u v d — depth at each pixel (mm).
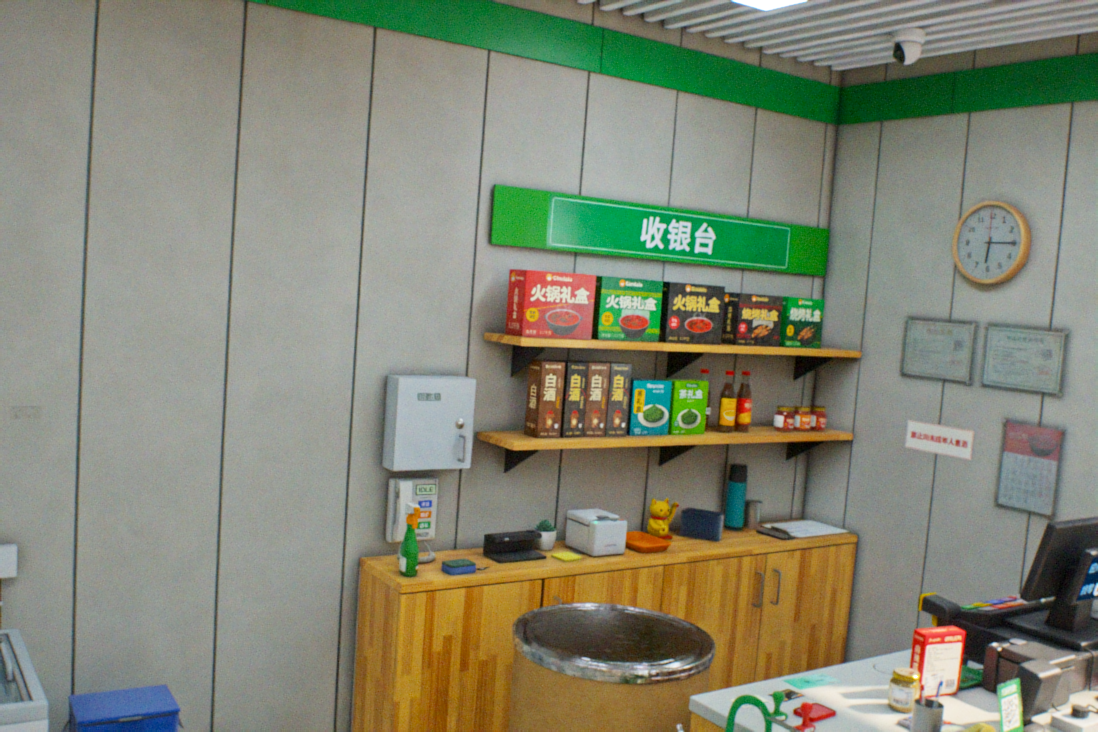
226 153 3061
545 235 3670
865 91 4303
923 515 4053
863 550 4293
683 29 3933
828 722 2457
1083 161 3527
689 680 2791
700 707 2533
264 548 3257
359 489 3412
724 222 4116
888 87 4205
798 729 2218
